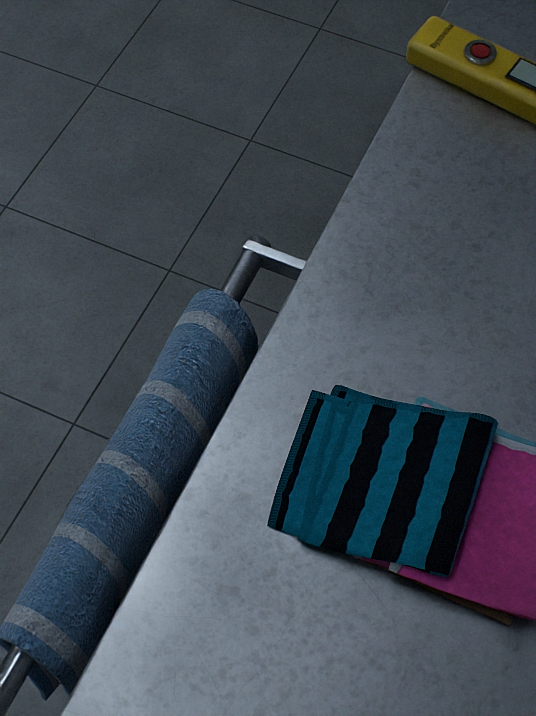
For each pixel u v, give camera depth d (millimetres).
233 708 499
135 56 1940
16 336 1636
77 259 1710
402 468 547
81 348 1626
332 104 1885
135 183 1790
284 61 1938
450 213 648
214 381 682
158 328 1646
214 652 512
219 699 501
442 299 616
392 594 527
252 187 1788
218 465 562
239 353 701
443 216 647
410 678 507
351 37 1971
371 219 645
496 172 665
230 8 2006
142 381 1598
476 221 645
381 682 506
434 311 612
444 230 642
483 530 531
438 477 540
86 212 1758
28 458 1532
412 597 527
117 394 1586
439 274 625
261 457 564
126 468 634
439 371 592
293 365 593
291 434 571
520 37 726
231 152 1827
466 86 693
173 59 1937
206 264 1708
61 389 1590
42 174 1798
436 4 2018
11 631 583
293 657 511
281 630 518
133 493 632
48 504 1496
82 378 1599
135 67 1926
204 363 676
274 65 1932
